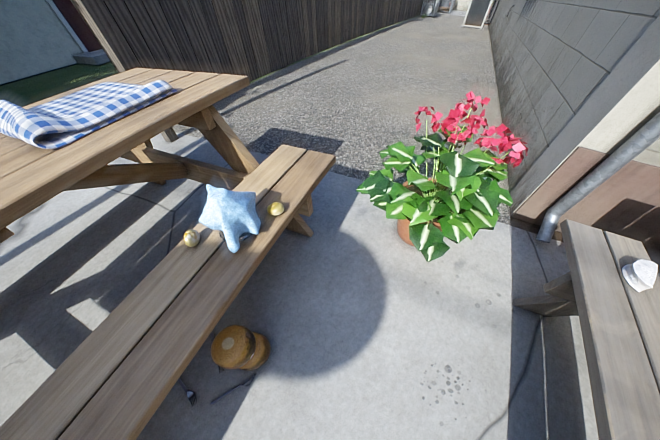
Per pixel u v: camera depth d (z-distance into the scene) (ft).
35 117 1.570
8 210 1.239
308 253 3.818
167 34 5.771
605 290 1.934
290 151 3.355
